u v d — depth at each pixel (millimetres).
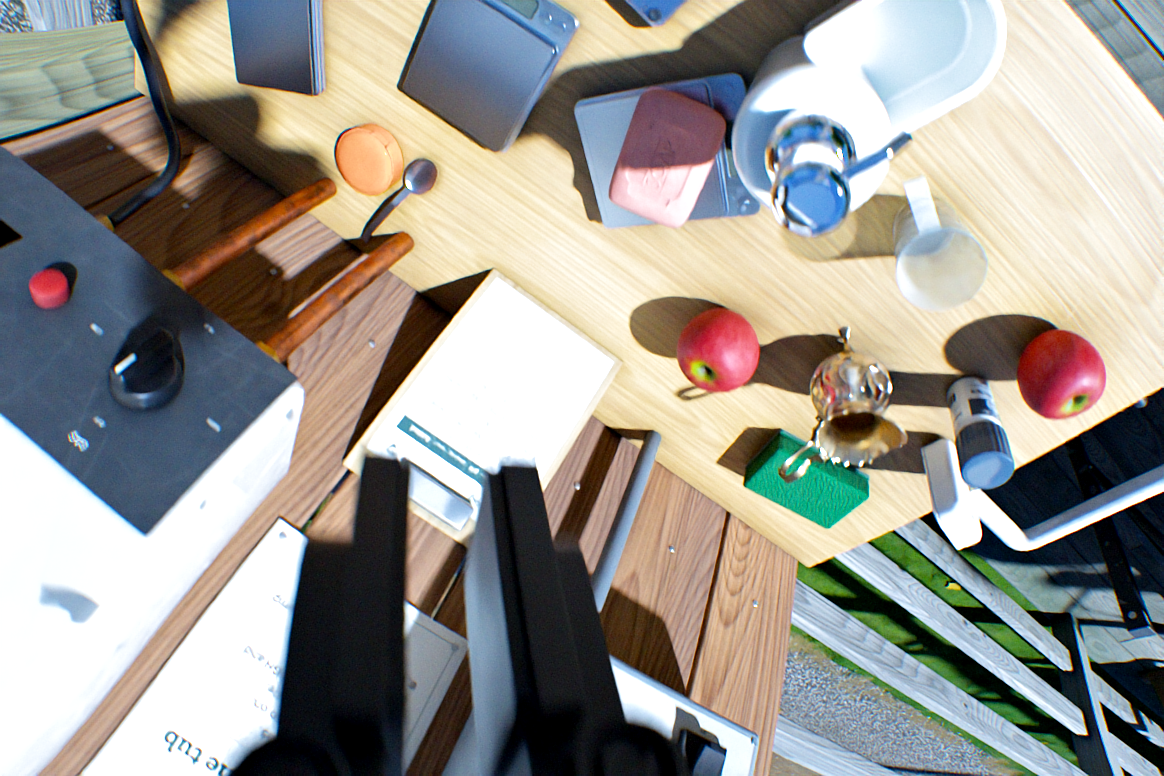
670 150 366
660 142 366
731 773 389
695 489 651
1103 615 1677
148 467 257
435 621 420
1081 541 1512
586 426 616
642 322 523
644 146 372
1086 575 1590
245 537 380
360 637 53
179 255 464
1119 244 327
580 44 379
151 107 529
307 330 432
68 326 265
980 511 920
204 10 439
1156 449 1228
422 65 405
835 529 615
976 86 258
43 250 275
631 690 389
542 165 453
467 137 456
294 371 472
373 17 407
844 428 458
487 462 490
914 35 297
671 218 400
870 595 2025
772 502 620
